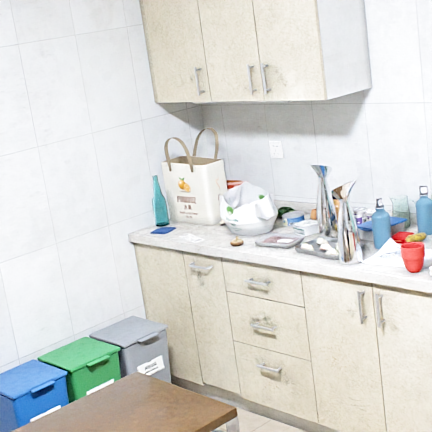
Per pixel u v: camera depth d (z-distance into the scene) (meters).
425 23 3.453
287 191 4.248
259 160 4.329
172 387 3.411
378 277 3.191
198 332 4.107
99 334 4.064
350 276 3.289
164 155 4.388
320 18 3.447
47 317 3.992
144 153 4.299
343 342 3.442
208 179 4.155
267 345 3.776
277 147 4.204
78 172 4.041
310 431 3.813
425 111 3.563
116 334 4.033
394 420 3.358
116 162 4.186
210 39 3.887
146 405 3.290
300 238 3.693
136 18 4.195
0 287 3.812
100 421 3.214
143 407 3.277
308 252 3.524
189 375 4.252
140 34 4.220
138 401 3.333
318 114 3.975
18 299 3.879
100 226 4.153
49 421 3.273
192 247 3.928
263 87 3.685
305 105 4.017
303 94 3.583
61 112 3.950
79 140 4.030
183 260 4.041
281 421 3.936
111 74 4.122
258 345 3.819
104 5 4.061
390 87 3.654
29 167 3.860
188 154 4.162
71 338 4.093
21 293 3.887
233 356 3.965
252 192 4.062
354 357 3.421
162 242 4.079
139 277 4.334
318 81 3.508
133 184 4.269
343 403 3.534
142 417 3.199
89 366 3.745
